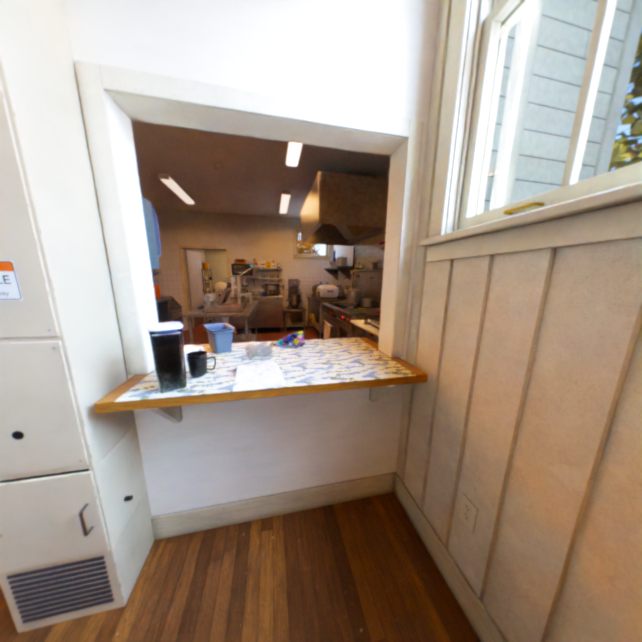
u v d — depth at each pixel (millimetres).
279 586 997
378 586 1000
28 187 614
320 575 1035
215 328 1406
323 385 931
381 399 1304
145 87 809
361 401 1278
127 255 897
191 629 872
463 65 853
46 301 669
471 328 859
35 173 628
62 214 707
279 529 1225
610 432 521
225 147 2809
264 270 6078
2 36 560
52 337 693
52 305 677
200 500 1190
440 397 1032
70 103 749
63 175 715
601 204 484
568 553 597
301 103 919
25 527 775
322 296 4976
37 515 776
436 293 1035
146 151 2916
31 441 734
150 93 815
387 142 1076
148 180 3777
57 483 769
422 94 1022
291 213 5555
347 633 866
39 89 647
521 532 706
